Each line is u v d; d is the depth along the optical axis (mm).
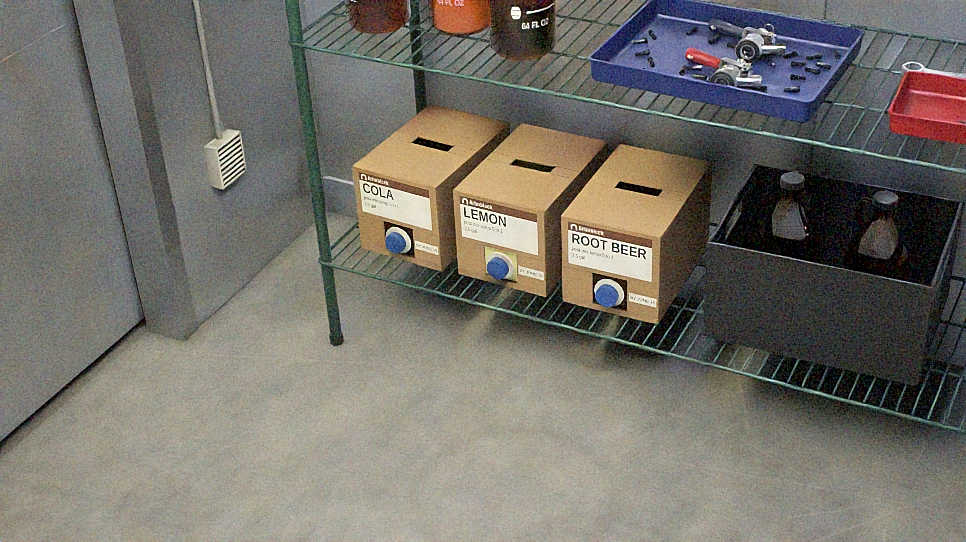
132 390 2953
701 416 2798
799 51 2505
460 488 2659
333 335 3038
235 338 3089
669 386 2880
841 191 2690
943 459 2661
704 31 2593
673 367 2931
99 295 2970
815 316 2508
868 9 2589
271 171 3249
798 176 2557
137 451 2791
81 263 2896
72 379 2977
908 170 2723
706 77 2429
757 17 2559
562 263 2717
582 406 2841
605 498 2618
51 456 2791
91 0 2662
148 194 2882
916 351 2455
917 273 2713
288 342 3067
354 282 3247
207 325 3134
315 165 2800
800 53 2499
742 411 2804
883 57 2625
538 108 3058
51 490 2708
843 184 2680
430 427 2810
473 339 3045
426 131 2958
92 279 2938
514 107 3087
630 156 2830
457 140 2920
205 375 2984
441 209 2808
